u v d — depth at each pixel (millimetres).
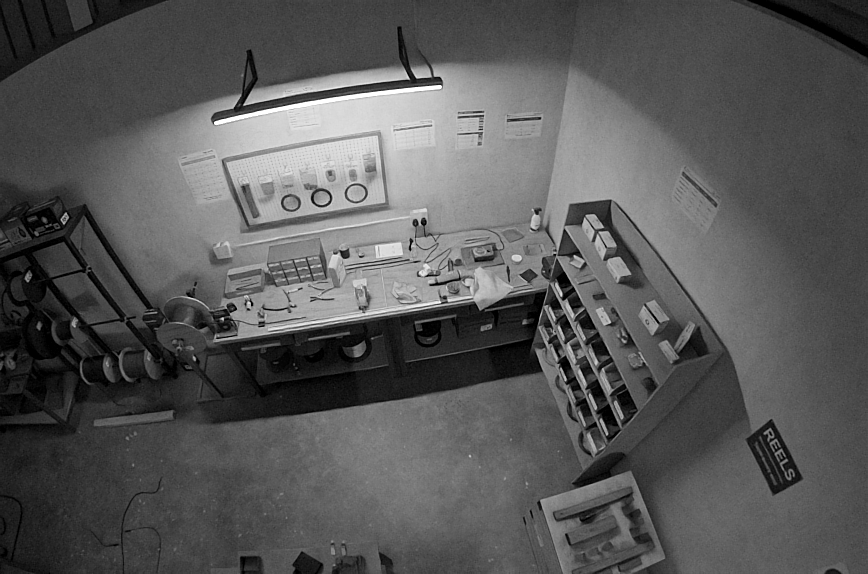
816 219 966
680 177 1651
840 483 852
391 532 2499
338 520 2551
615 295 1935
